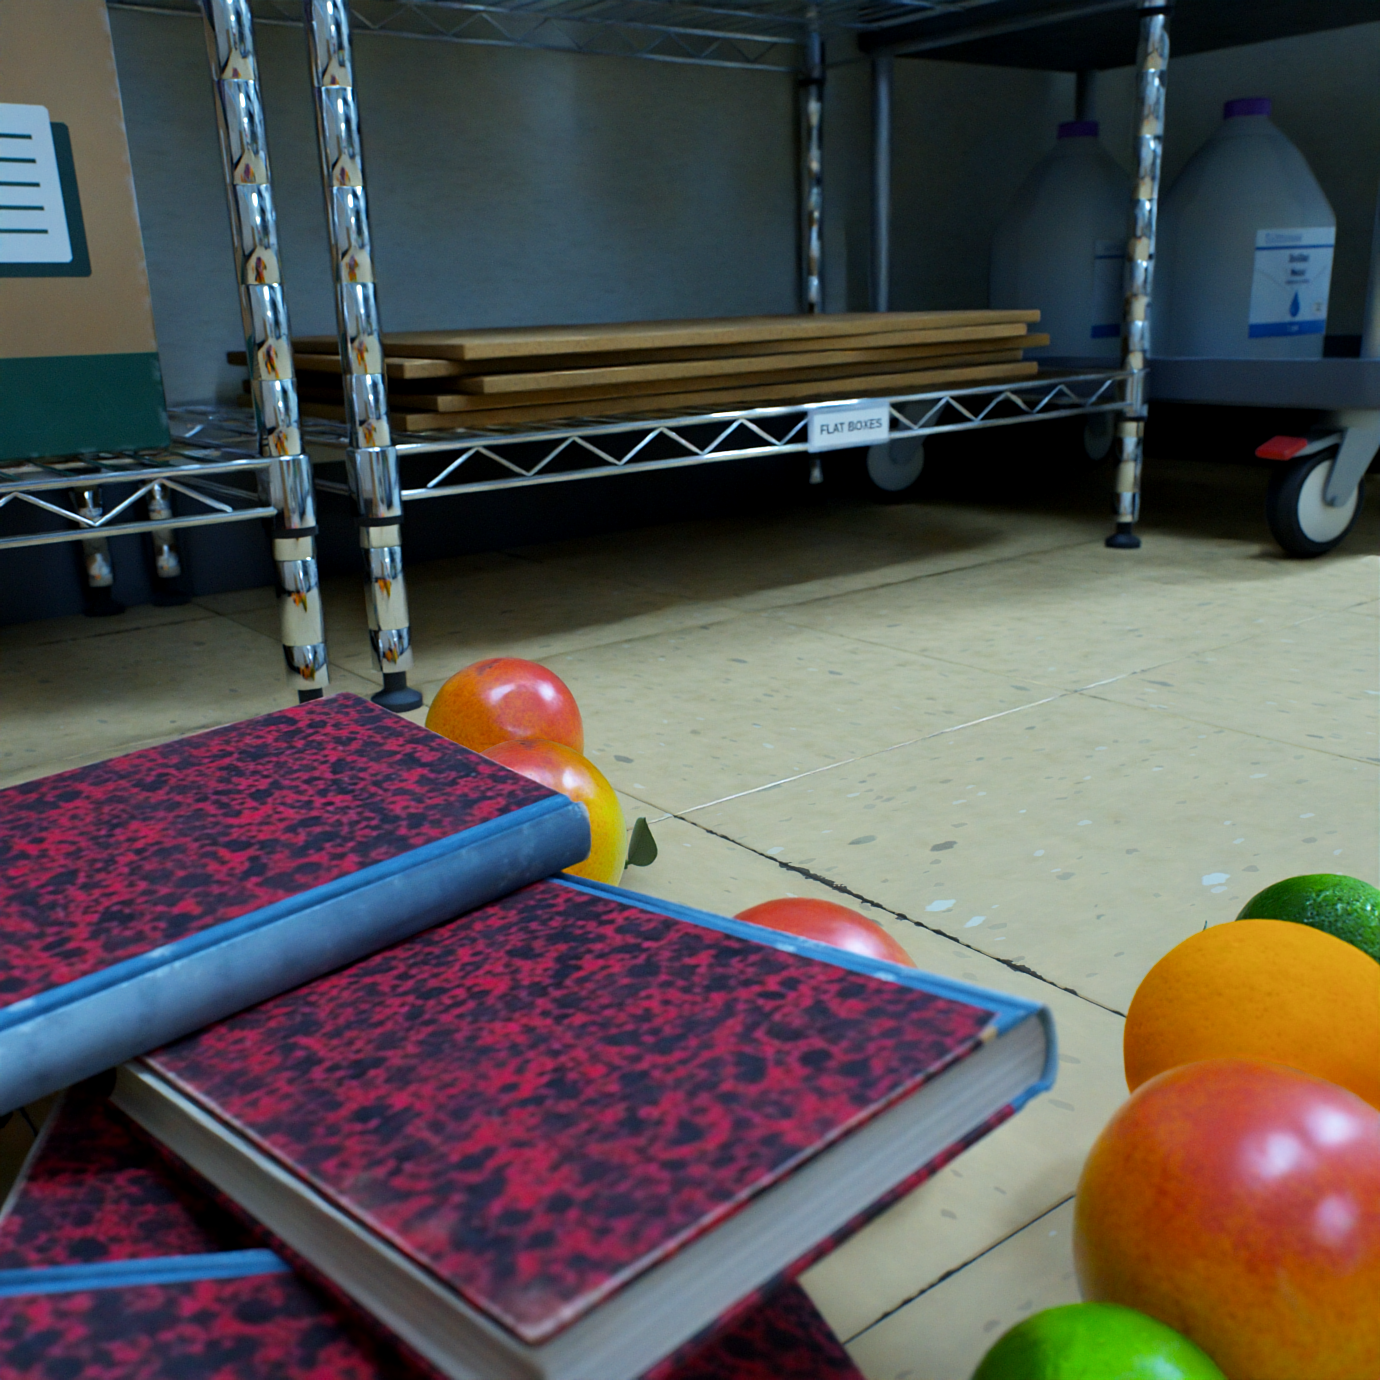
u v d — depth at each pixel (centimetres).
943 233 168.7
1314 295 138.8
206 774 43.0
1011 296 154.0
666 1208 23.6
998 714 81.2
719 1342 27.9
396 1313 24.7
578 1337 21.6
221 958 33.8
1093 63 163.8
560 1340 21.4
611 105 137.4
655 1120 26.5
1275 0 130.6
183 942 34.0
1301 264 136.8
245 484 122.3
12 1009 31.4
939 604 109.3
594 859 51.3
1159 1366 25.2
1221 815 65.1
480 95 128.9
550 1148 26.1
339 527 128.4
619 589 118.7
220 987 33.7
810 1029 29.1
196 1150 31.4
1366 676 86.3
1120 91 183.1
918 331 113.5
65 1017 31.4
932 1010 29.1
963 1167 40.0
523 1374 21.9
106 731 83.6
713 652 97.2
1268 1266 27.0
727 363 101.6
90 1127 34.5
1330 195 167.4
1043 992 49.5
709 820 66.5
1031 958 52.0
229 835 39.2
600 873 51.6
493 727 62.4
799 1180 24.7
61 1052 31.2
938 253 168.9
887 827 64.9
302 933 35.1
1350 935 42.6
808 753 75.5
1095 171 148.6
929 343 115.8
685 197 144.9
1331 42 164.1
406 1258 23.7
